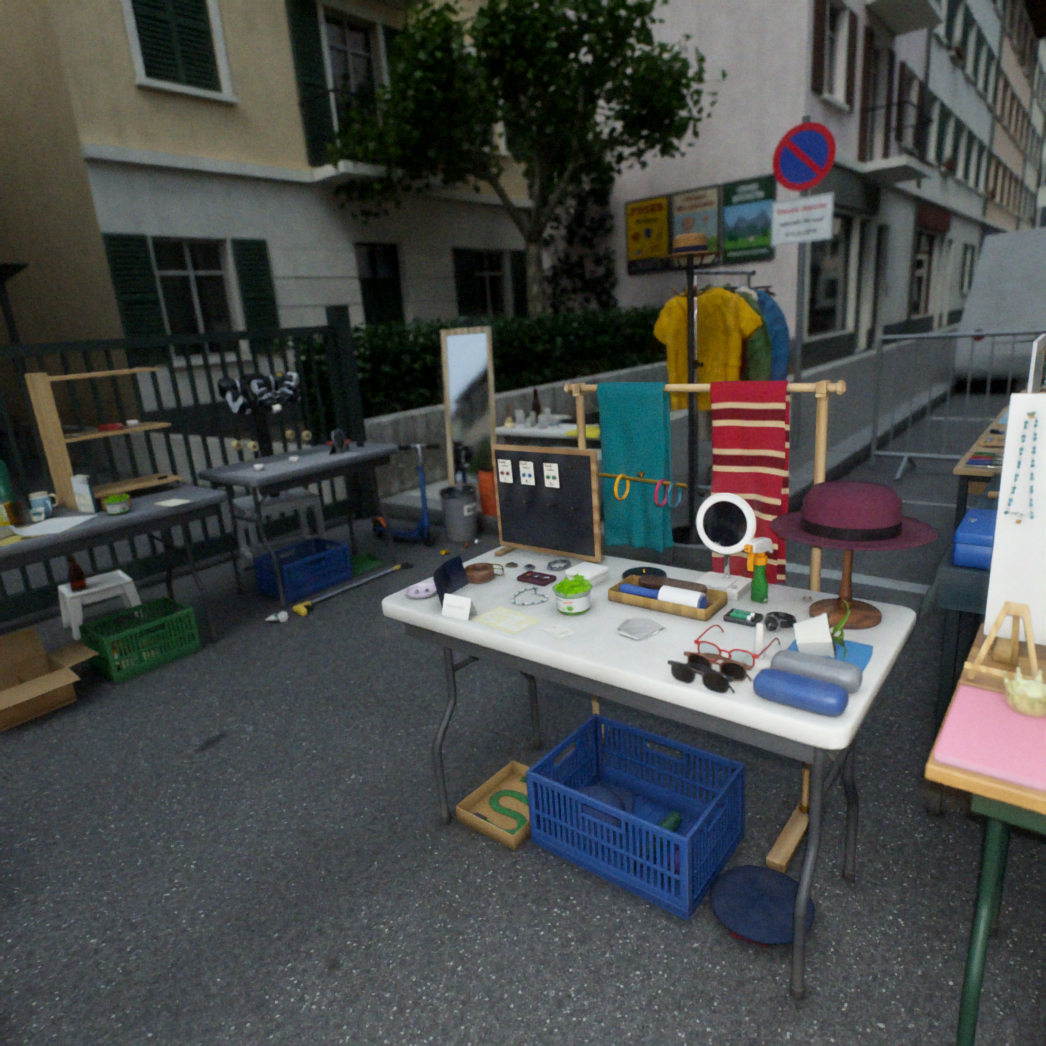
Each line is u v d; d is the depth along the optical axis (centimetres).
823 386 164.3
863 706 124.3
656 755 205.4
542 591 187.3
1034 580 134.0
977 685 127.3
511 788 221.5
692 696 132.9
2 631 381.6
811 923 161.3
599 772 221.4
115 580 378.6
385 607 187.7
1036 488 130.0
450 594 176.2
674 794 204.7
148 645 322.1
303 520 471.1
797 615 161.1
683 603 164.3
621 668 143.3
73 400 393.9
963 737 112.2
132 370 329.9
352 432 539.9
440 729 202.6
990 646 140.5
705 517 178.3
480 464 524.2
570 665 150.7
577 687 156.8
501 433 465.6
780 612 159.5
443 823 208.4
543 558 213.2
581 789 202.6
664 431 198.1
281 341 489.2
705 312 410.1
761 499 180.6
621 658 147.4
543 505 208.9
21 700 274.6
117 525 298.9
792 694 123.0
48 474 388.6
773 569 183.2
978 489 280.4
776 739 128.7
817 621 140.4
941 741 111.7
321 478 391.5
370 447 428.0
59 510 324.3
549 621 168.3
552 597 182.7
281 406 384.5
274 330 482.2
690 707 133.9
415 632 189.1
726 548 175.8
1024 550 133.7
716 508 176.1
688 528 411.5
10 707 282.0
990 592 139.2
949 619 181.1
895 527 145.0
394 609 185.4
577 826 192.6
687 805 202.6
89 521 298.1
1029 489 130.7
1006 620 138.7
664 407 196.0
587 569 190.3
